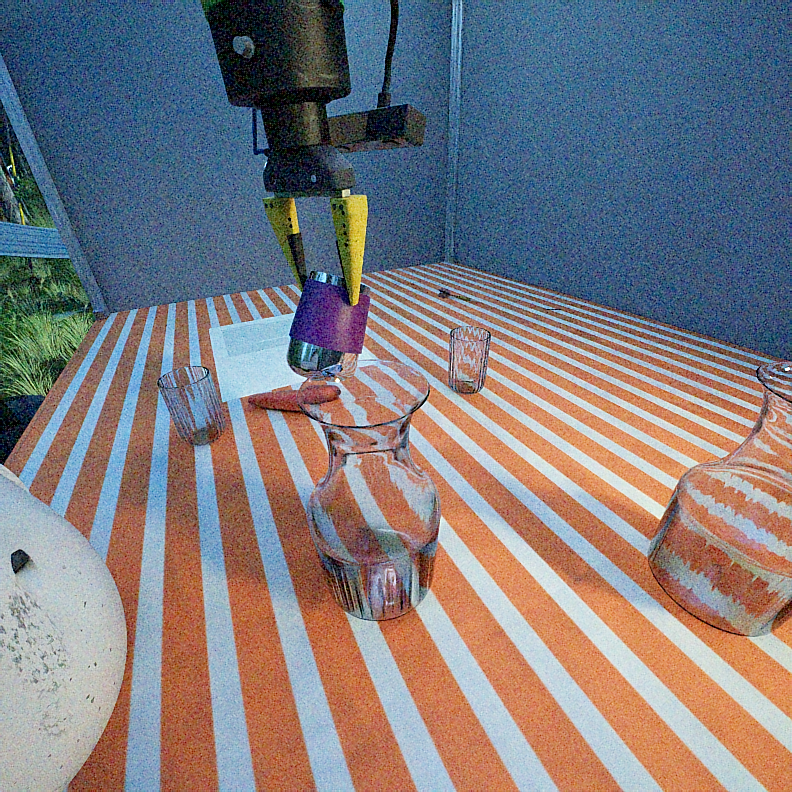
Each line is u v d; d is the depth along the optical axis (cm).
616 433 50.9
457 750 23.0
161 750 23.3
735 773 21.2
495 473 45.0
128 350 83.5
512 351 75.5
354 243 31.9
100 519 40.6
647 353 72.7
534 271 118.1
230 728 24.3
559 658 27.4
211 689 26.3
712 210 72.5
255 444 51.6
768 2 56.9
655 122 76.9
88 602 12.5
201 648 28.8
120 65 86.9
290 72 24.6
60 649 11.0
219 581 33.8
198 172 104.2
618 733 23.3
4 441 178.0
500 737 23.5
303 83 25.1
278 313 102.8
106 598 13.5
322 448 50.3
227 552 36.5
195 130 99.5
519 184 113.8
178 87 93.8
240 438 52.9
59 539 12.6
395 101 119.2
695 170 73.1
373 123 33.6
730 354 71.2
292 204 36.2
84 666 11.6
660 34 71.4
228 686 26.5
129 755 23.1
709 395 58.5
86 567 13.1
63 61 82.2
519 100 105.2
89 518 40.7
